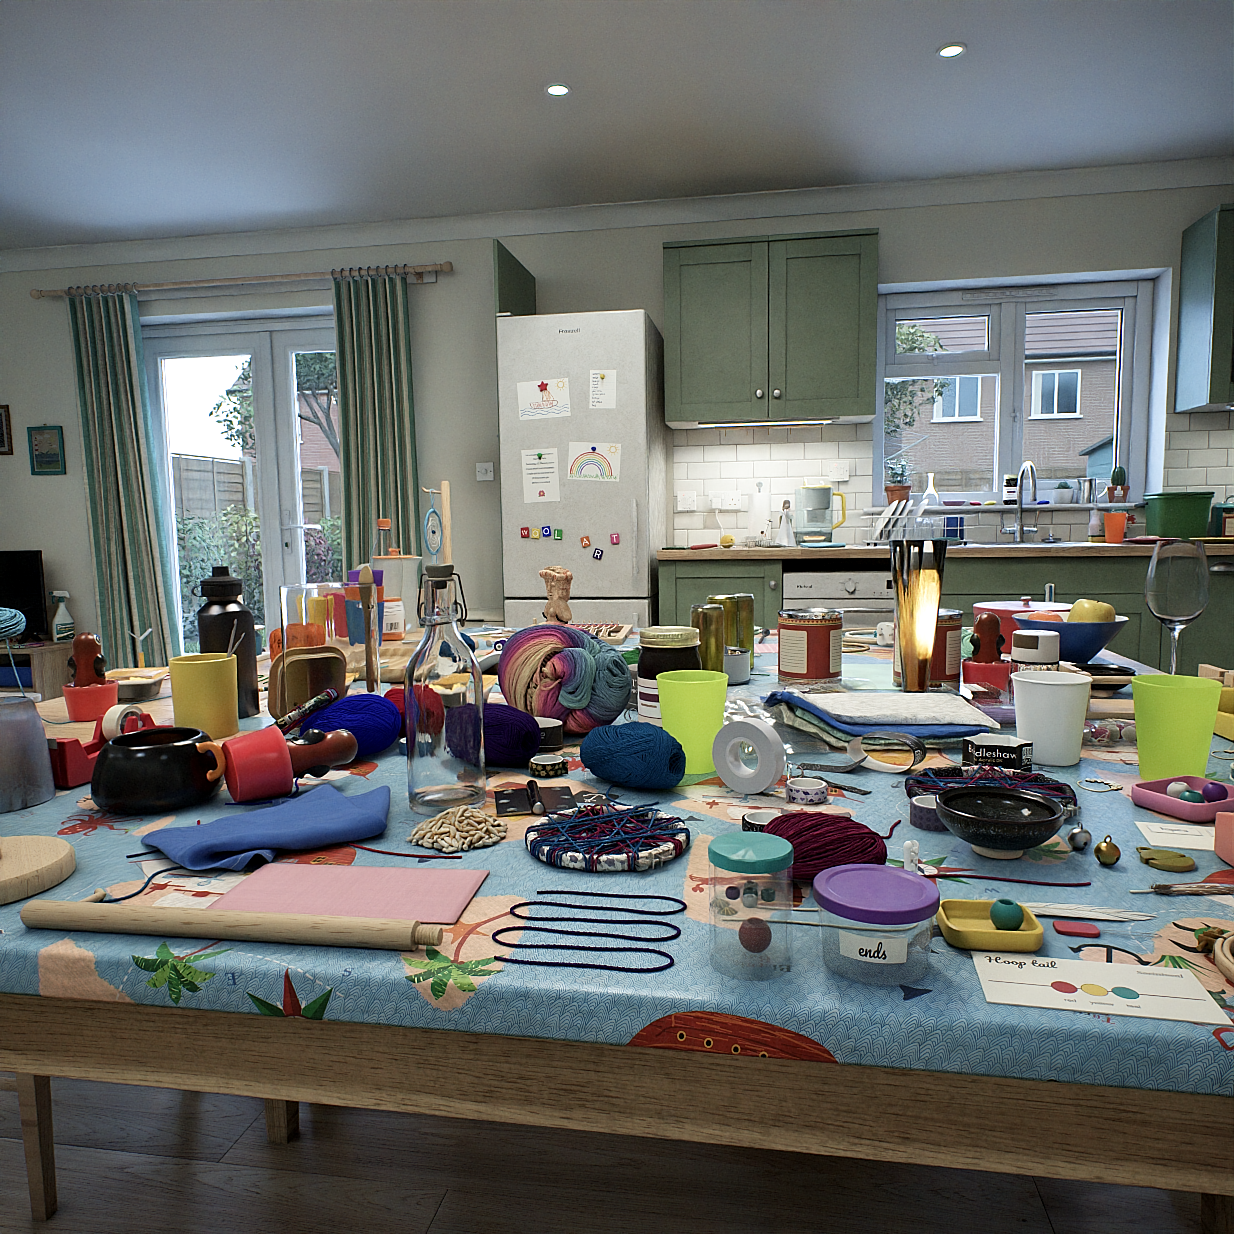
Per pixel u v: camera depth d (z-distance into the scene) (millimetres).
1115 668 1379
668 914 618
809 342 3791
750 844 544
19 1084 1336
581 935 588
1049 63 2898
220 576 1270
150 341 4851
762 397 3838
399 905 633
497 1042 583
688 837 744
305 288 4446
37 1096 1338
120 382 4546
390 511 4383
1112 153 3621
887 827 786
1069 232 3864
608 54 2801
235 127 3269
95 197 3931
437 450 4438
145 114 3157
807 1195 1384
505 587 3746
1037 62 2890
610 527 3645
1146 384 4037
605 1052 571
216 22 2592
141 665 3130
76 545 4832
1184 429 3863
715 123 3296
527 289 4133
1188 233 3730
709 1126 564
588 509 3652
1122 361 4065
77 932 603
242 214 4170
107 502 4654
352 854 740
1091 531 3874
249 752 866
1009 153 3606
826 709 1068
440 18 2589
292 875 690
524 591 3733
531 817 828
